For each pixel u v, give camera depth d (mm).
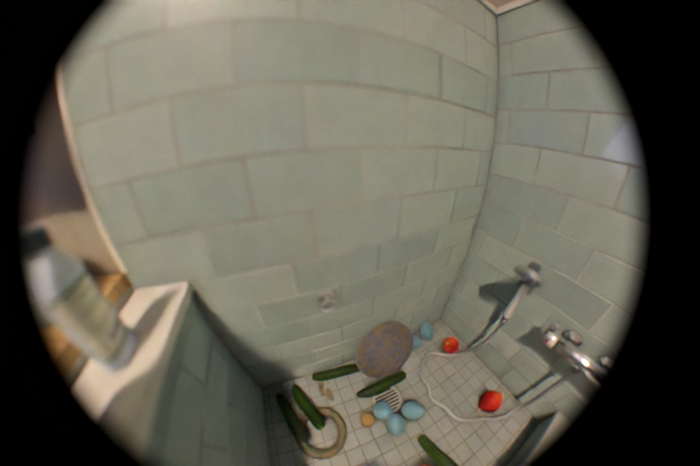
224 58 189
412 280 518
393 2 216
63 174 146
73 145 136
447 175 407
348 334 521
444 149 374
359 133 299
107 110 149
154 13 122
